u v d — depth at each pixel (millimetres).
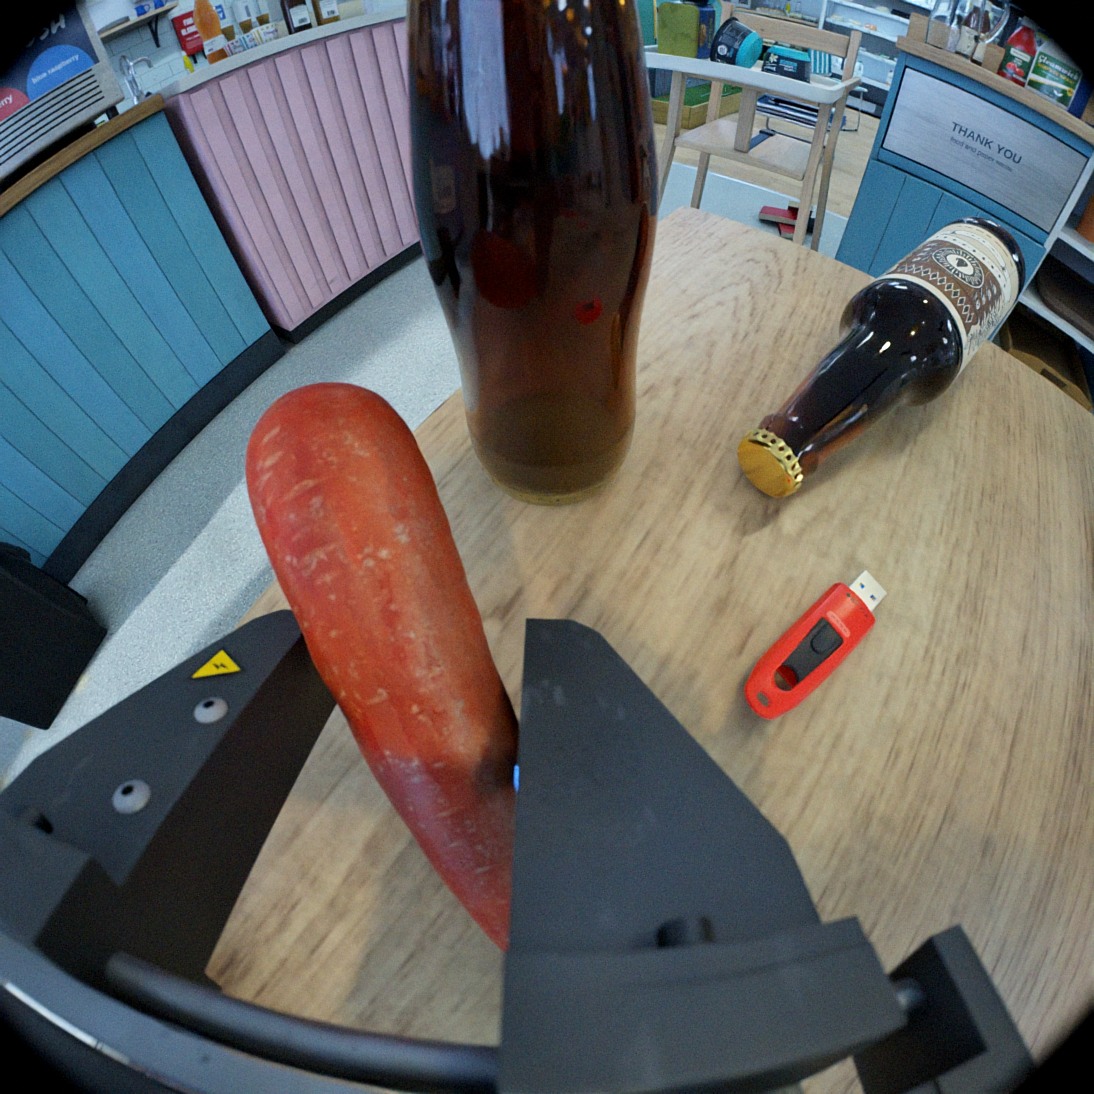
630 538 168
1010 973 78
